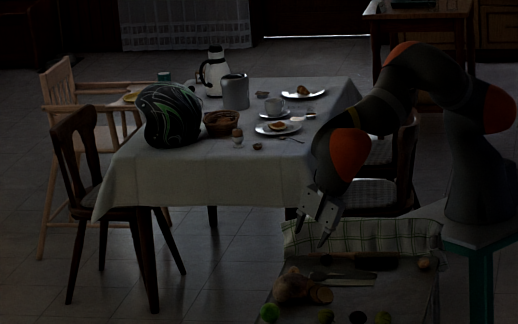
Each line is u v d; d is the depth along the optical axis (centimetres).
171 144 573.0
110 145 651.7
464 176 441.9
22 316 605.8
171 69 1011.8
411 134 558.0
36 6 1041.6
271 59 1016.6
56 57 1056.6
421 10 769.5
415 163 764.2
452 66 399.2
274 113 602.1
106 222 635.1
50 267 659.0
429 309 580.1
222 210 716.6
